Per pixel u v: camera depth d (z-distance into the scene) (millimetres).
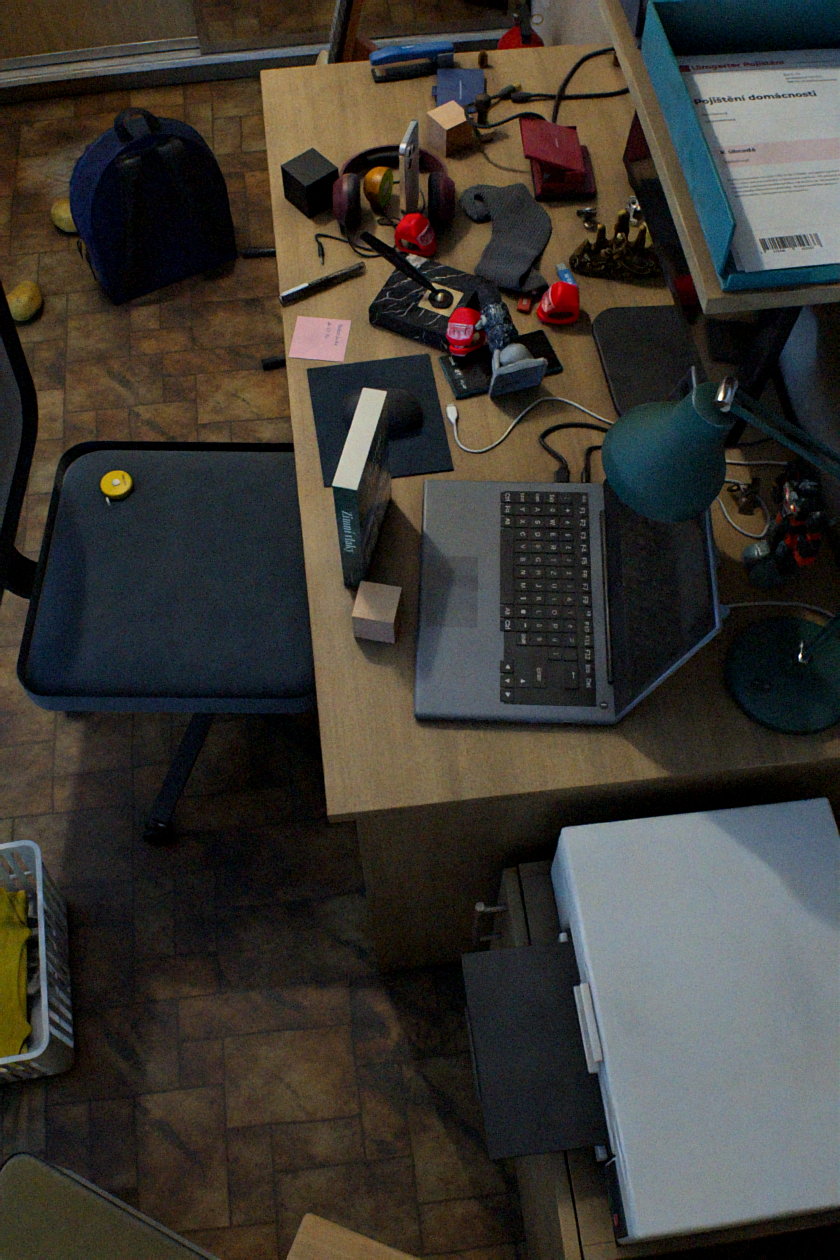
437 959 1939
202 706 1693
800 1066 1207
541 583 1442
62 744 2179
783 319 1210
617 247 1667
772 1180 1155
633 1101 1194
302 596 1738
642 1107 1191
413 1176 1821
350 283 1711
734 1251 1759
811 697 1358
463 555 1465
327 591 1462
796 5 1133
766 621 1411
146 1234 1460
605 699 1367
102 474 1846
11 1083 1894
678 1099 1194
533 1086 1305
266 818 2103
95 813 2113
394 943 1823
